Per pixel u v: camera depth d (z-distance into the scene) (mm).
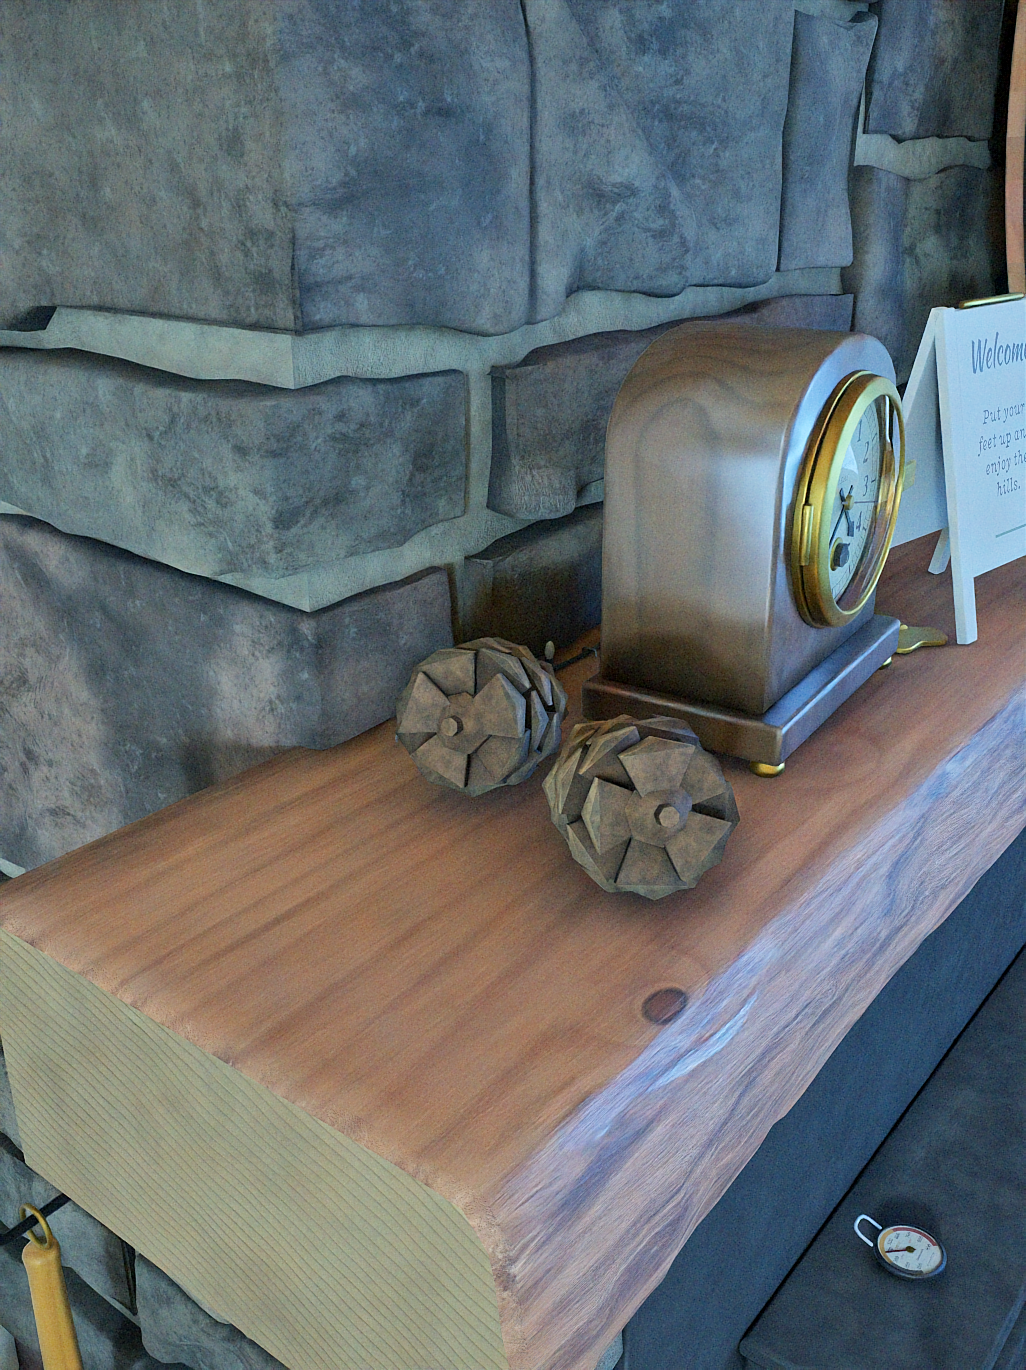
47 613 656
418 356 548
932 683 611
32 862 723
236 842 474
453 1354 342
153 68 477
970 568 650
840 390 505
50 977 420
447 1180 323
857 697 596
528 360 602
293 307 471
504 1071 358
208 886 447
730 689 523
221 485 503
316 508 511
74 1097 437
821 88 737
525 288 555
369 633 554
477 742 479
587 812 411
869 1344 1139
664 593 525
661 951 411
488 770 483
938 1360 1124
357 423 515
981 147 990
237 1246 398
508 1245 318
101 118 502
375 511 537
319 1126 347
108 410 529
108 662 624
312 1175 357
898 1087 1374
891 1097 1361
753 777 522
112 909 433
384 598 556
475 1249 320
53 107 514
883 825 498
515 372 579
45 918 429
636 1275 367
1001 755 595
